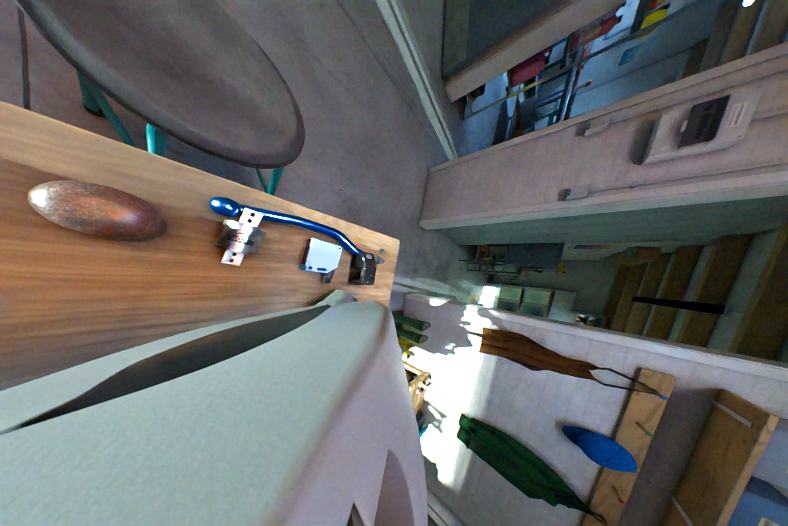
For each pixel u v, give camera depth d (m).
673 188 0.817
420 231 1.798
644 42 3.096
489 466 1.292
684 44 3.072
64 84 0.429
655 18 2.718
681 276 2.140
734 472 0.630
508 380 1.228
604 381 0.945
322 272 0.213
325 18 0.803
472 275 3.722
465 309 1.422
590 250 2.832
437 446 1.562
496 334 1.245
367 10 0.937
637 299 2.527
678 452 0.798
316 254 0.203
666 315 2.201
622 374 0.876
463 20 1.321
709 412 0.753
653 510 0.836
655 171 0.857
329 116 0.904
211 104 0.274
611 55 3.308
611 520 0.905
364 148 1.099
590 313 3.671
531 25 1.184
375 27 0.990
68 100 0.436
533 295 4.216
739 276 1.613
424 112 1.458
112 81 0.216
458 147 2.041
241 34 0.282
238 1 0.604
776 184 0.676
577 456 1.003
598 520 0.916
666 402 0.810
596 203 0.972
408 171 1.462
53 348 0.106
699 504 0.701
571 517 1.012
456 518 1.424
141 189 0.117
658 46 3.128
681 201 0.855
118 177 0.110
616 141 0.939
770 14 1.843
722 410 0.710
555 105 3.954
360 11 0.911
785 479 0.575
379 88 1.091
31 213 0.093
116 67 0.213
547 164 1.121
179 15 0.237
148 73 0.229
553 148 1.104
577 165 1.032
